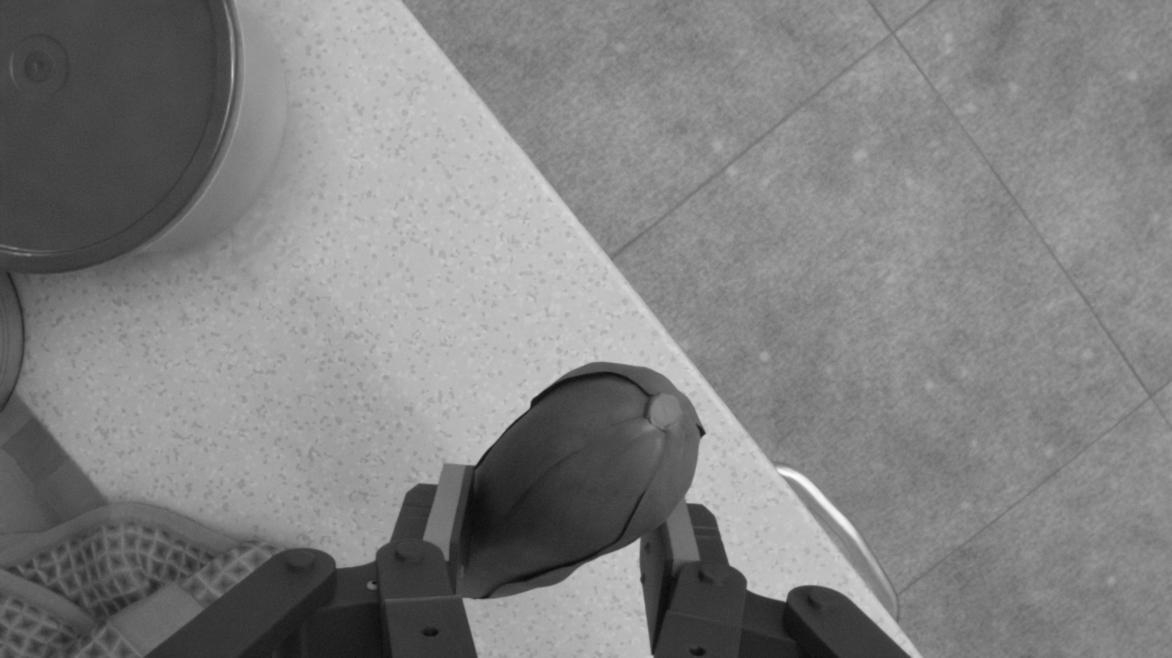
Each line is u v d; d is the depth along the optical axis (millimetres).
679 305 1271
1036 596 1317
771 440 1294
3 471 391
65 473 391
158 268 379
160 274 379
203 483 391
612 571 392
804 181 1245
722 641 143
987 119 1228
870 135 1235
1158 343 1264
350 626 165
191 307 381
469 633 141
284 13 364
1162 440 1282
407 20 364
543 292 377
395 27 364
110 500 393
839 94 1229
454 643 138
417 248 376
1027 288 1258
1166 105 1220
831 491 1302
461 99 368
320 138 371
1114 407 1278
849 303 1266
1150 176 1233
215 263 378
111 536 379
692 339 1277
